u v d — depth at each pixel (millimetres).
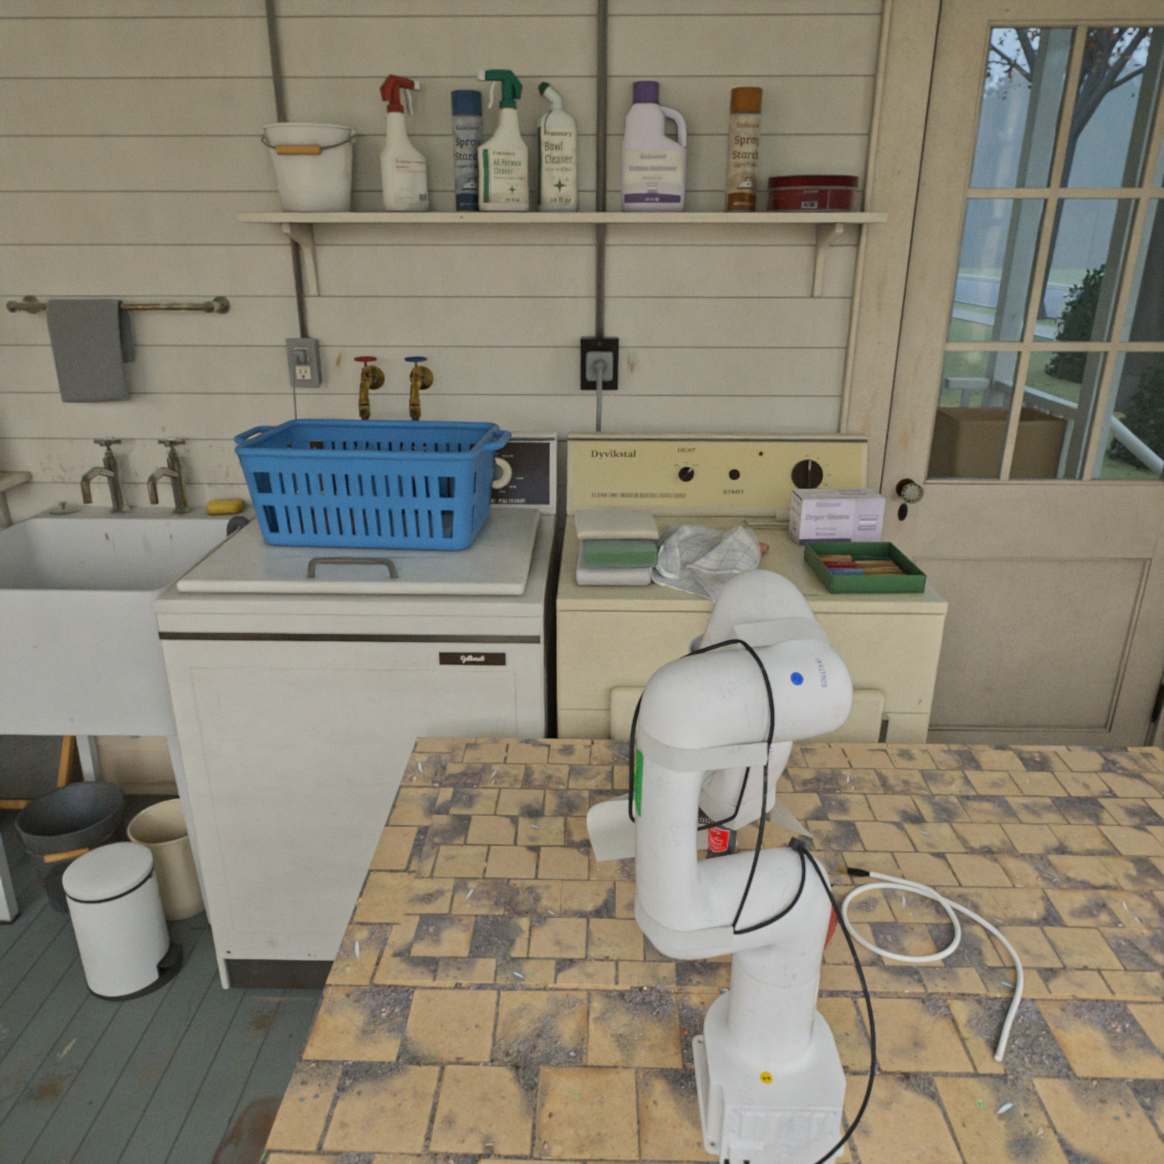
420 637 1581
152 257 2110
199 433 2257
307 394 2216
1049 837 1271
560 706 1655
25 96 1996
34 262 2120
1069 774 1421
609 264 2092
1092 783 1397
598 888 1171
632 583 1627
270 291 2131
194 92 1985
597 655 1616
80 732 1900
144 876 1870
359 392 2111
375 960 1056
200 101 1991
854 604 1569
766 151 2001
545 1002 998
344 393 2213
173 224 2083
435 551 1740
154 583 2266
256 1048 1786
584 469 2056
